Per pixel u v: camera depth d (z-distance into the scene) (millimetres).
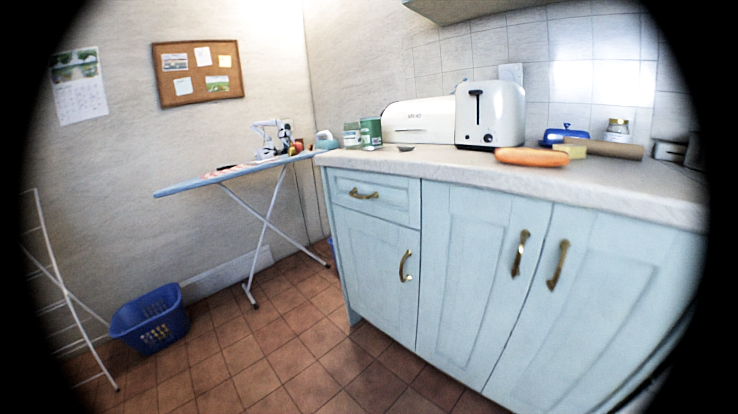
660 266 191
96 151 767
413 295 666
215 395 716
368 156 586
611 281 257
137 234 1002
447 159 455
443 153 534
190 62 1008
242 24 1150
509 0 516
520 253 345
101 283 856
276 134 1547
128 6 663
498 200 389
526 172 314
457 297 539
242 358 916
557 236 319
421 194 531
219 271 1411
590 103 517
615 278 251
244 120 1357
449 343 613
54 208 637
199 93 1101
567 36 487
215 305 1277
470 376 583
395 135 835
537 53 583
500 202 387
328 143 1455
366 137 713
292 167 1702
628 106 428
